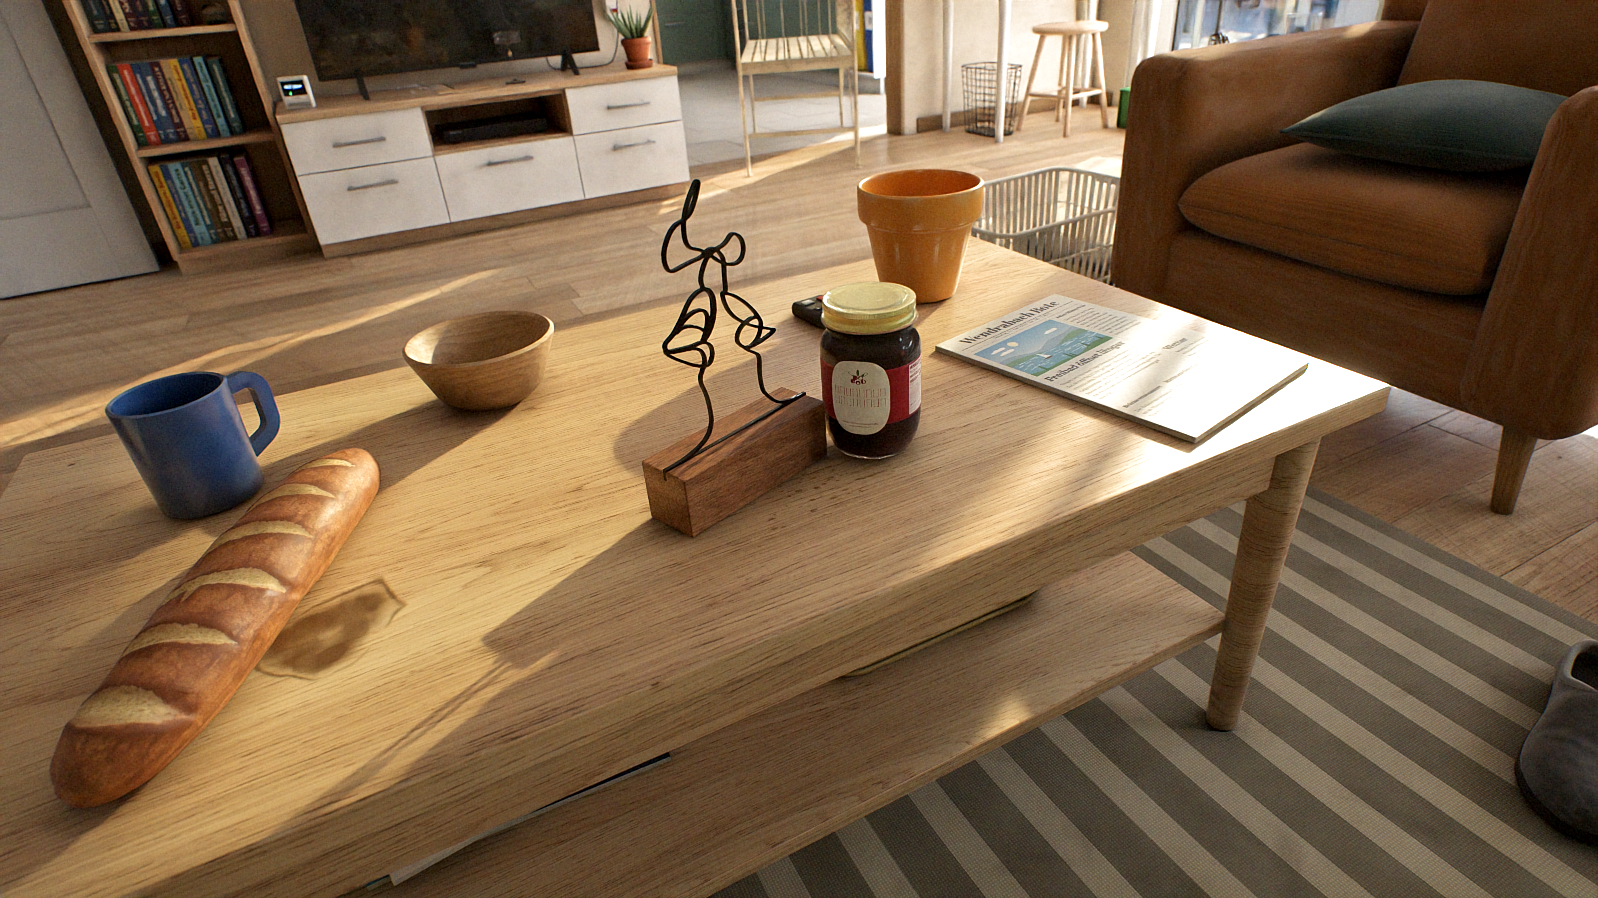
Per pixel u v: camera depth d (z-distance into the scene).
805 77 6.258
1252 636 0.904
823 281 1.099
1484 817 0.865
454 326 0.874
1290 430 0.712
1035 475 0.670
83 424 1.909
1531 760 0.884
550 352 0.951
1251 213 1.461
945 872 0.851
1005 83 3.810
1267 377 0.776
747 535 0.625
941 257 0.968
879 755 0.793
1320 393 0.756
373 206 2.906
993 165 3.542
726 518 0.646
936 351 0.887
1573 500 1.320
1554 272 1.101
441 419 0.823
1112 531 0.721
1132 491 0.645
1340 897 0.804
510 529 0.652
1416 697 1.003
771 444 0.659
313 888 0.497
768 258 2.643
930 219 0.930
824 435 0.705
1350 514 1.317
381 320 2.378
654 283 2.504
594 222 3.155
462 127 3.073
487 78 3.255
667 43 6.914
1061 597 0.967
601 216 3.226
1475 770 0.913
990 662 0.887
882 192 1.036
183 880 0.414
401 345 2.203
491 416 0.822
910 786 0.772
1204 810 0.892
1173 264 1.646
